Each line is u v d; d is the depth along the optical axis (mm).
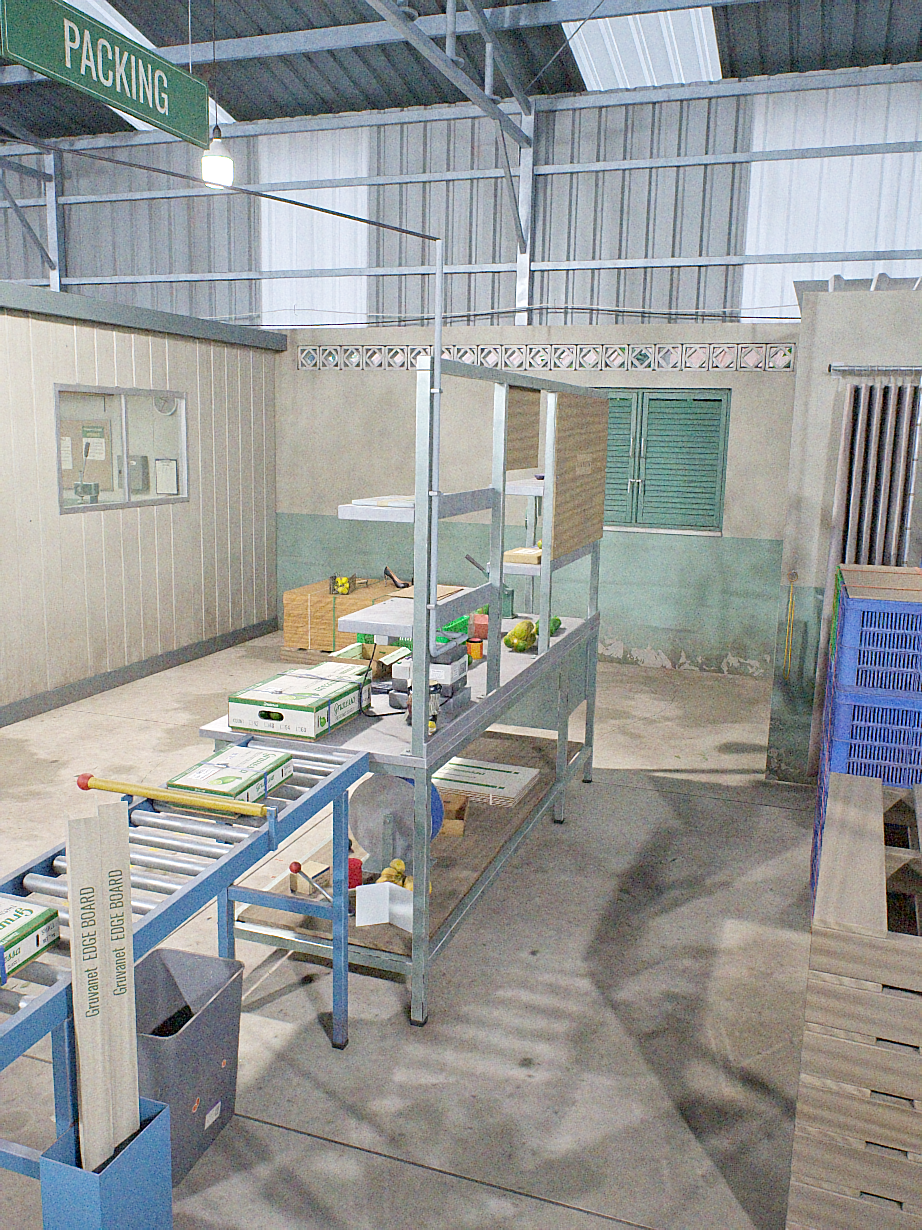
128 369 6862
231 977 2677
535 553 4365
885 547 4980
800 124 7169
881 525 4872
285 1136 2627
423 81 7697
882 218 7091
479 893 3580
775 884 4166
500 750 5113
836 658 3403
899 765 3148
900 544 4981
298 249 8569
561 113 7678
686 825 4772
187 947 3560
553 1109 2755
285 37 7190
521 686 3877
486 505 3425
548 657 4241
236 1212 2370
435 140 8032
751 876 4237
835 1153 2161
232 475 8171
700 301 7583
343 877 2900
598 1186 2478
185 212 8867
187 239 8901
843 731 3187
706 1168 2547
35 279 9415
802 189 7211
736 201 7390
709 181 7429
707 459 7691
